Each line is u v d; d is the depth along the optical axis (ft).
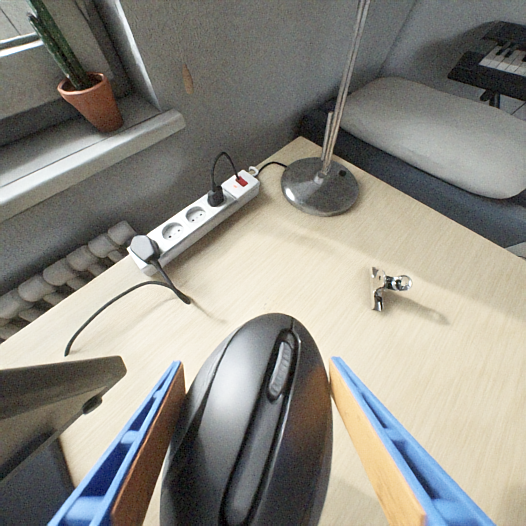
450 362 0.843
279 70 1.709
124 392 0.815
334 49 2.049
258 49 1.432
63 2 0.865
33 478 0.665
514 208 1.572
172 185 1.718
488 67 1.981
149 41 0.978
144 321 0.952
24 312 1.148
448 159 1.574
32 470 0.674
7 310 1.085
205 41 1.154
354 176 1.408
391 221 1.210
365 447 0.179
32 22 0.758
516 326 0.906
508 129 1.527
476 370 0.826
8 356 0.889
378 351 0.869
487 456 0.700
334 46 2.017
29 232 1.164
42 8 0.751
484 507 0.642
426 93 1.825
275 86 1.803
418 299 0.976
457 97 1.777
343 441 0.728
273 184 1.387
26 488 0.654
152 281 0.964
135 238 0.949
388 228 1.185
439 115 1.680
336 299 0.984
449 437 0.727
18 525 0.615
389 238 1.151
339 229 1.189
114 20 0.962
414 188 1.867
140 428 0.192
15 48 0.879
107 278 1.066
